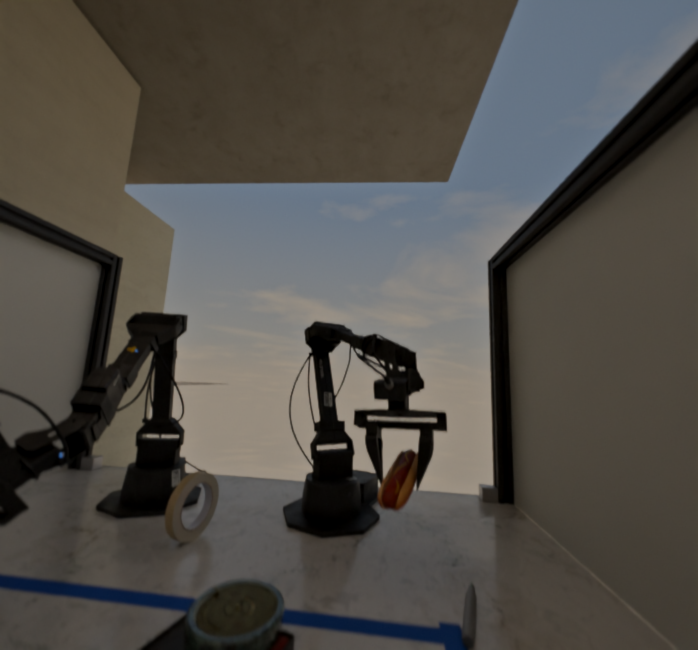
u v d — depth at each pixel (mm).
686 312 395
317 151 2894
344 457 752
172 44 2005
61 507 714
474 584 506
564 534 630
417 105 2366
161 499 733
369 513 733
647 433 446
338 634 394
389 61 2050
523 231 770
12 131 1518
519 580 521
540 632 413
